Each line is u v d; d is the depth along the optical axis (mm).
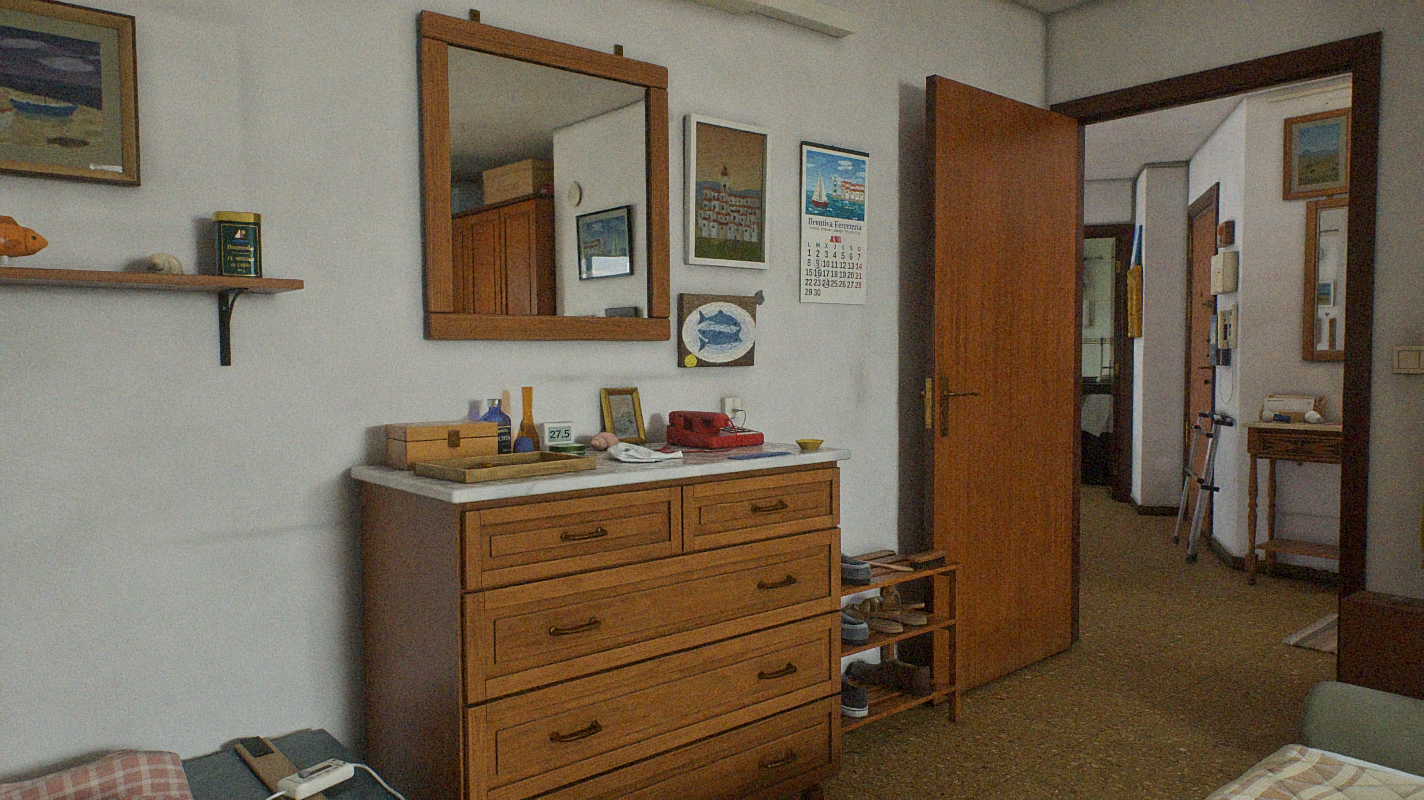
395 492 1922
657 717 2007
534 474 1869
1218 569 5114
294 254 1987
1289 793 1345
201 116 1869
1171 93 3390
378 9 2082
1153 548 5666
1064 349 3653
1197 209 6229
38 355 1716
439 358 2197
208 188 1881
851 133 3061
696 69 2649
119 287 1767
